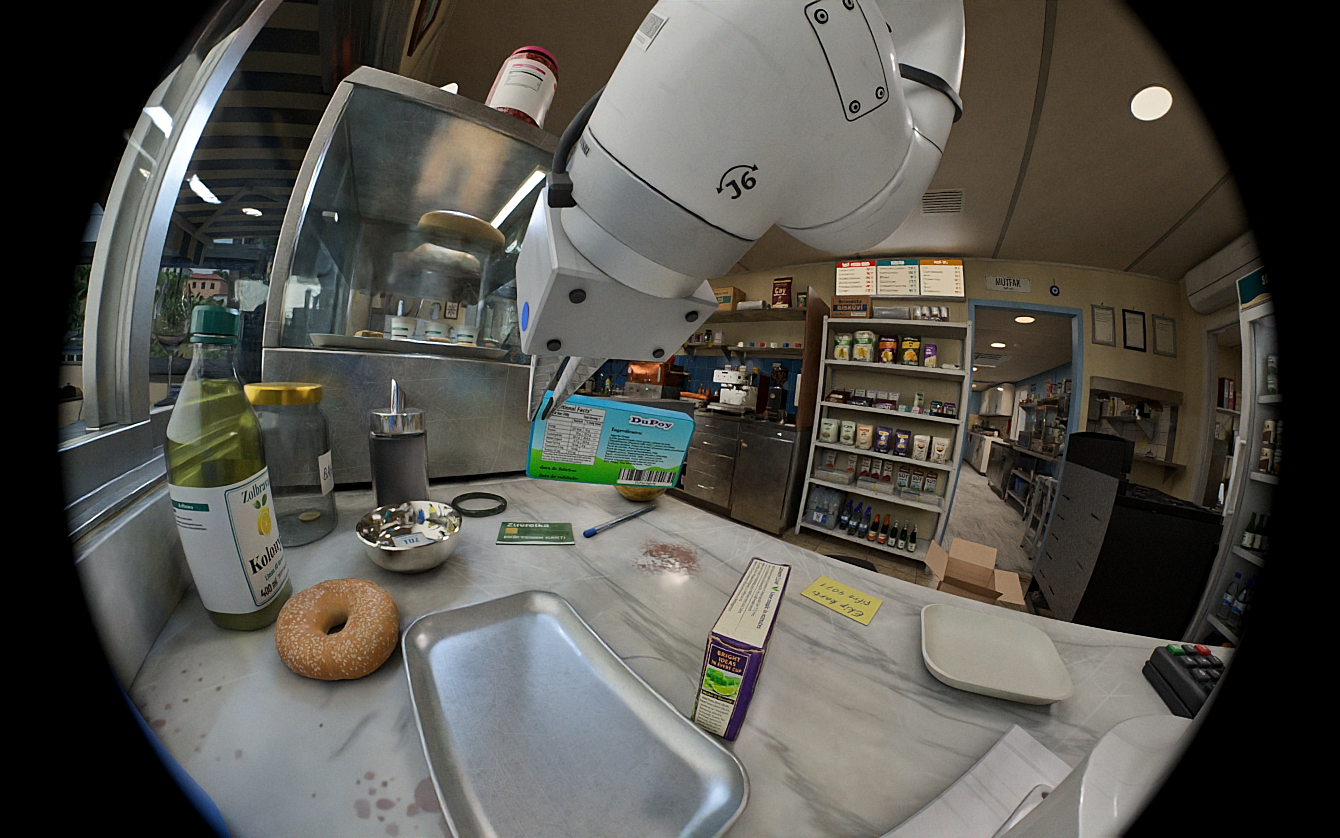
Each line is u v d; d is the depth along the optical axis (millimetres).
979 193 1086
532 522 352
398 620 141
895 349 2063
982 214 1234
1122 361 917
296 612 93
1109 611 446
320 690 76
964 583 981
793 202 85
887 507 2301
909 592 247
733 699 115
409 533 244
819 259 2621
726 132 60
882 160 66
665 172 71
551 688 138
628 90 60
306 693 69
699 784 90
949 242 1678
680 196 76
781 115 56
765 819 72
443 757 75
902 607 225
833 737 112
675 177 72
